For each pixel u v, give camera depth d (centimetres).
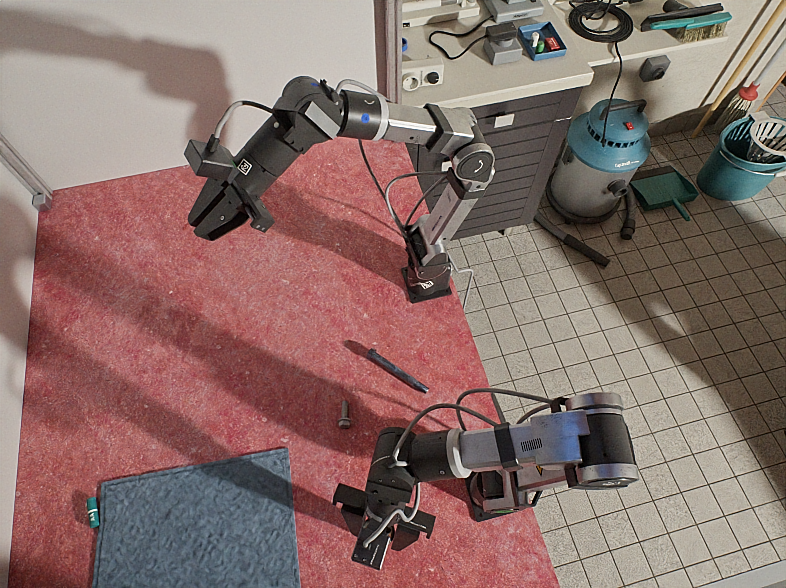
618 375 200.0
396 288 114.0
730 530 174.6
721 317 211.2
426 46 153.5
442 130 71.8
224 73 111.5
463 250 226.9
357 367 105.5
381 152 132.3
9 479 94.0
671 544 172.7
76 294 113.7
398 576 88.1
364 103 66.3
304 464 96.8
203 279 115.3
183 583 87.5
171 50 104.2
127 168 127.0
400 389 103.3
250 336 108.8
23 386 103.8
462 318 110.5
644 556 171.1
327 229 121.3
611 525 175.5
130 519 92.2
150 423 100.5
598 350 204.8
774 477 182.4
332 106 62.8
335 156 131.7
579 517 176.7
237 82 114.1
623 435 56.9
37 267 117.0
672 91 232.5
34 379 104.8
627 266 222.6
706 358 203.2
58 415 101.3
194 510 92.8
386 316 110.8
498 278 220.2
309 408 101.7
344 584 87.6
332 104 62.7
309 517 92.5
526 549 89.9
